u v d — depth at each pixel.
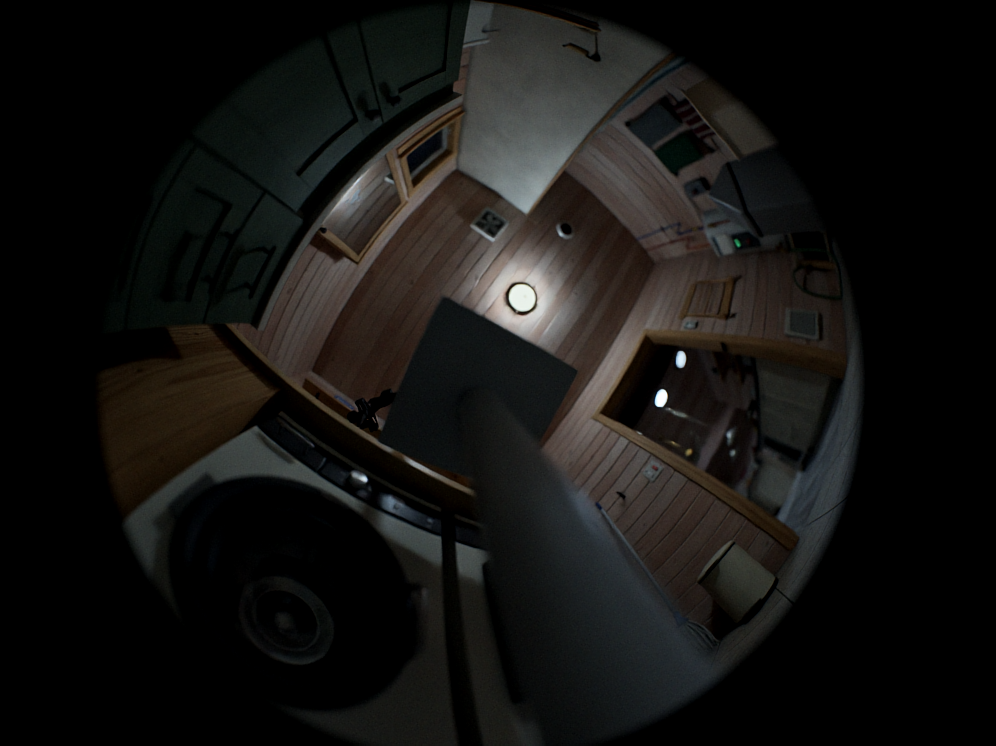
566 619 0.068
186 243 0.102
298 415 0.553
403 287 1.893
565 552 0.111
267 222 0.266
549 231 1.948
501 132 0.986
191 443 0.188
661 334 1.648
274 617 0.195
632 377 1.914
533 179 1.355
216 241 0.168
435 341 0.532
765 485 1.404
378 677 0.098
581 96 0.440
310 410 0.557
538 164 1.164
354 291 1.826
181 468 0.155
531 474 0.201
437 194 1.721
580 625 0.061
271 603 0.232
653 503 1.014
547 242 1.973
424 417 0.567
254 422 0.431
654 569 0.720
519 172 1.351
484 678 0.167
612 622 0.055
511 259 1.970
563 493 0.171
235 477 0.227
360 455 0.608
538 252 1.986
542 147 0.980
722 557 0.344
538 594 0.091
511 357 0.566
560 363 0.589
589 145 1.256
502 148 1.154
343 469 0.518
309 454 0.469
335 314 1.764
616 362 2.097
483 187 1.759
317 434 0.574
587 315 2.193
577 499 0.167
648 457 1.246
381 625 0.200
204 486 0.160
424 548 0.455
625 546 0.984
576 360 2.280
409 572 0.364
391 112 0.271
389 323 1.944
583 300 2.152
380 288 1.861
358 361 1.971
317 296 1.328
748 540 0.344
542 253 1.993
